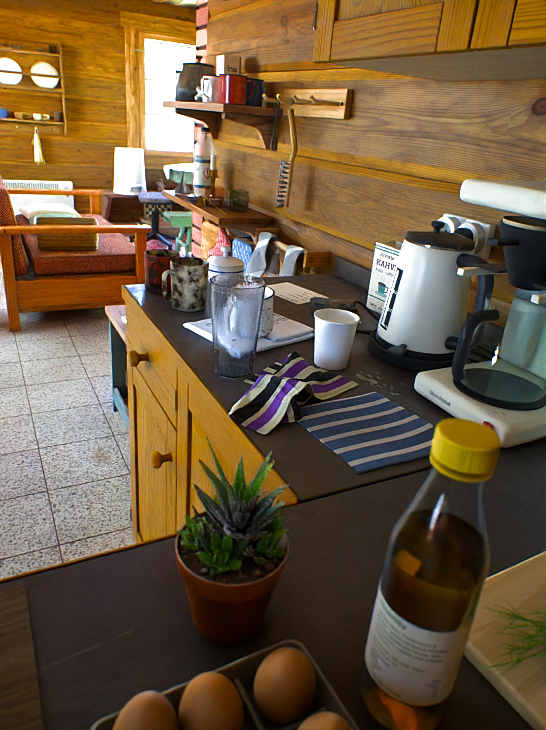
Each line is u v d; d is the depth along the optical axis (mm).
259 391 826
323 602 492
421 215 1261
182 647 439
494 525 610
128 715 333
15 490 2007
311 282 1473
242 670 401
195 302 1168
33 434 2350
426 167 1230
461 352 765
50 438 2333
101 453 2263
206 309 1199
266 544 423
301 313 1228
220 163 2245
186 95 2016
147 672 417
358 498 634
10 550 1740
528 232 709
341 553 551
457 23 700
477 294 896
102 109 5650
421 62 874
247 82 1717
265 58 1813
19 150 5459
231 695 352
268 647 411
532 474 710
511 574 522
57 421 2460
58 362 3013
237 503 432
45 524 1859
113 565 512
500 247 1079
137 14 5438
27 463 2160
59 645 432
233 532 415
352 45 892
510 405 789
